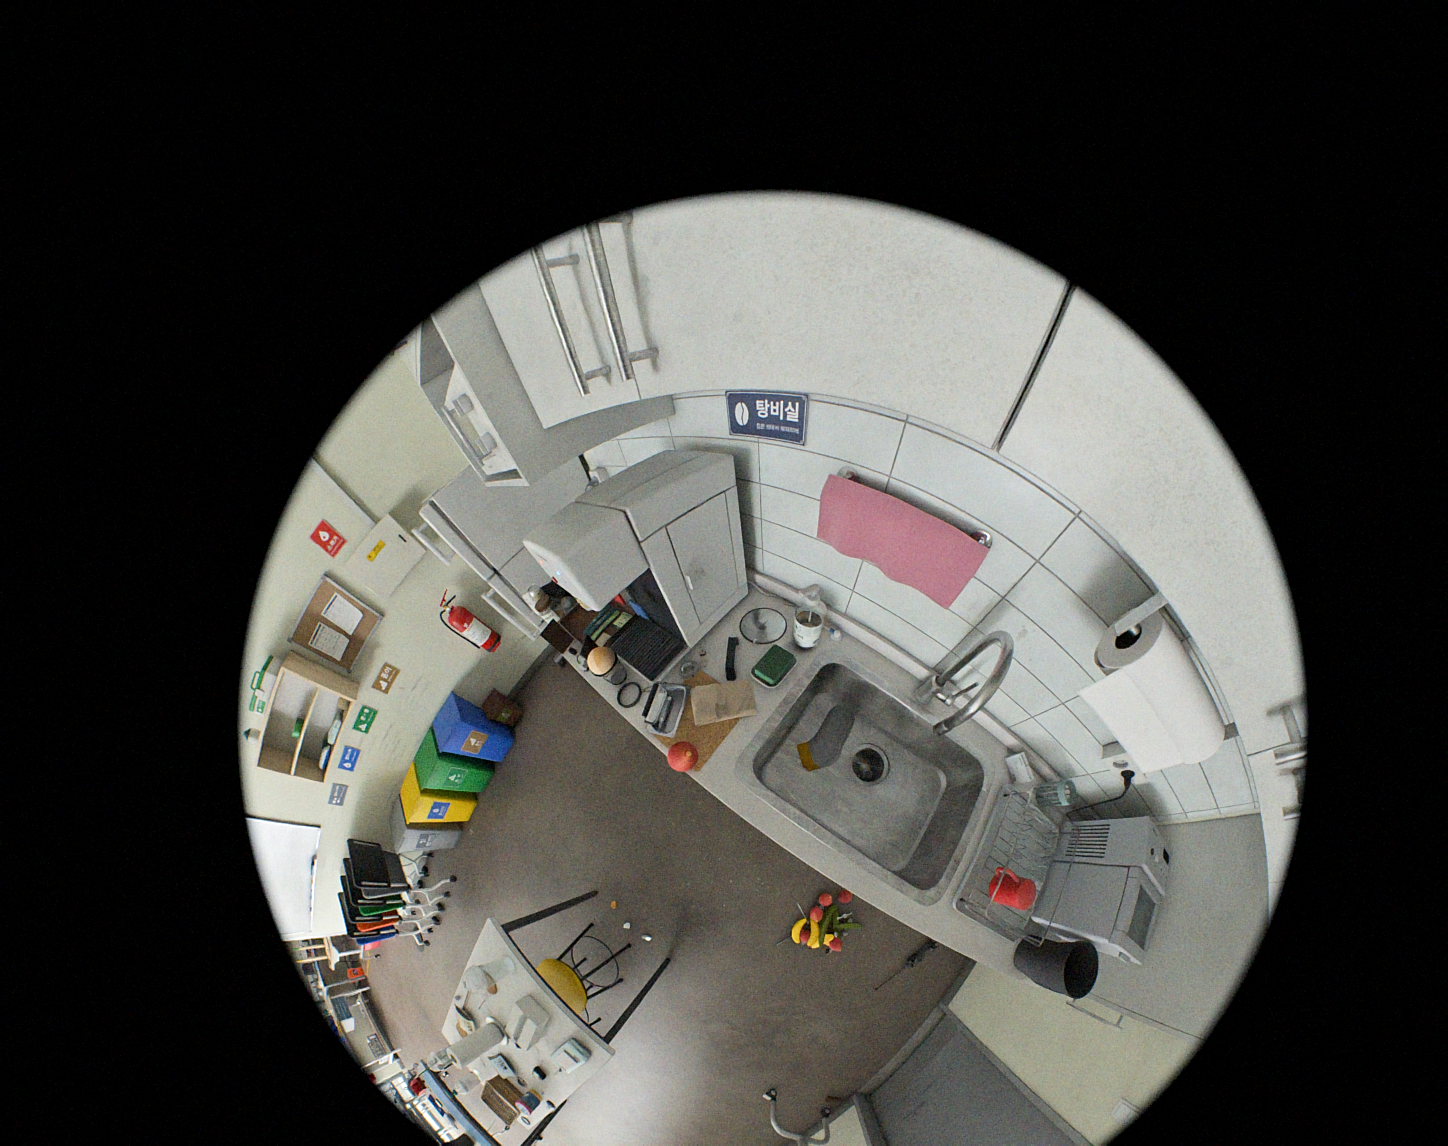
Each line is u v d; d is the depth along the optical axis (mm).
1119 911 216
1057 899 392
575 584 313
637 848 1303
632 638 666
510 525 540
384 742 678
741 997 1030
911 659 642
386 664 586
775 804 573
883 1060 829
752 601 764
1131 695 151
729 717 626
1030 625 353
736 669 684
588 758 1467
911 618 555
